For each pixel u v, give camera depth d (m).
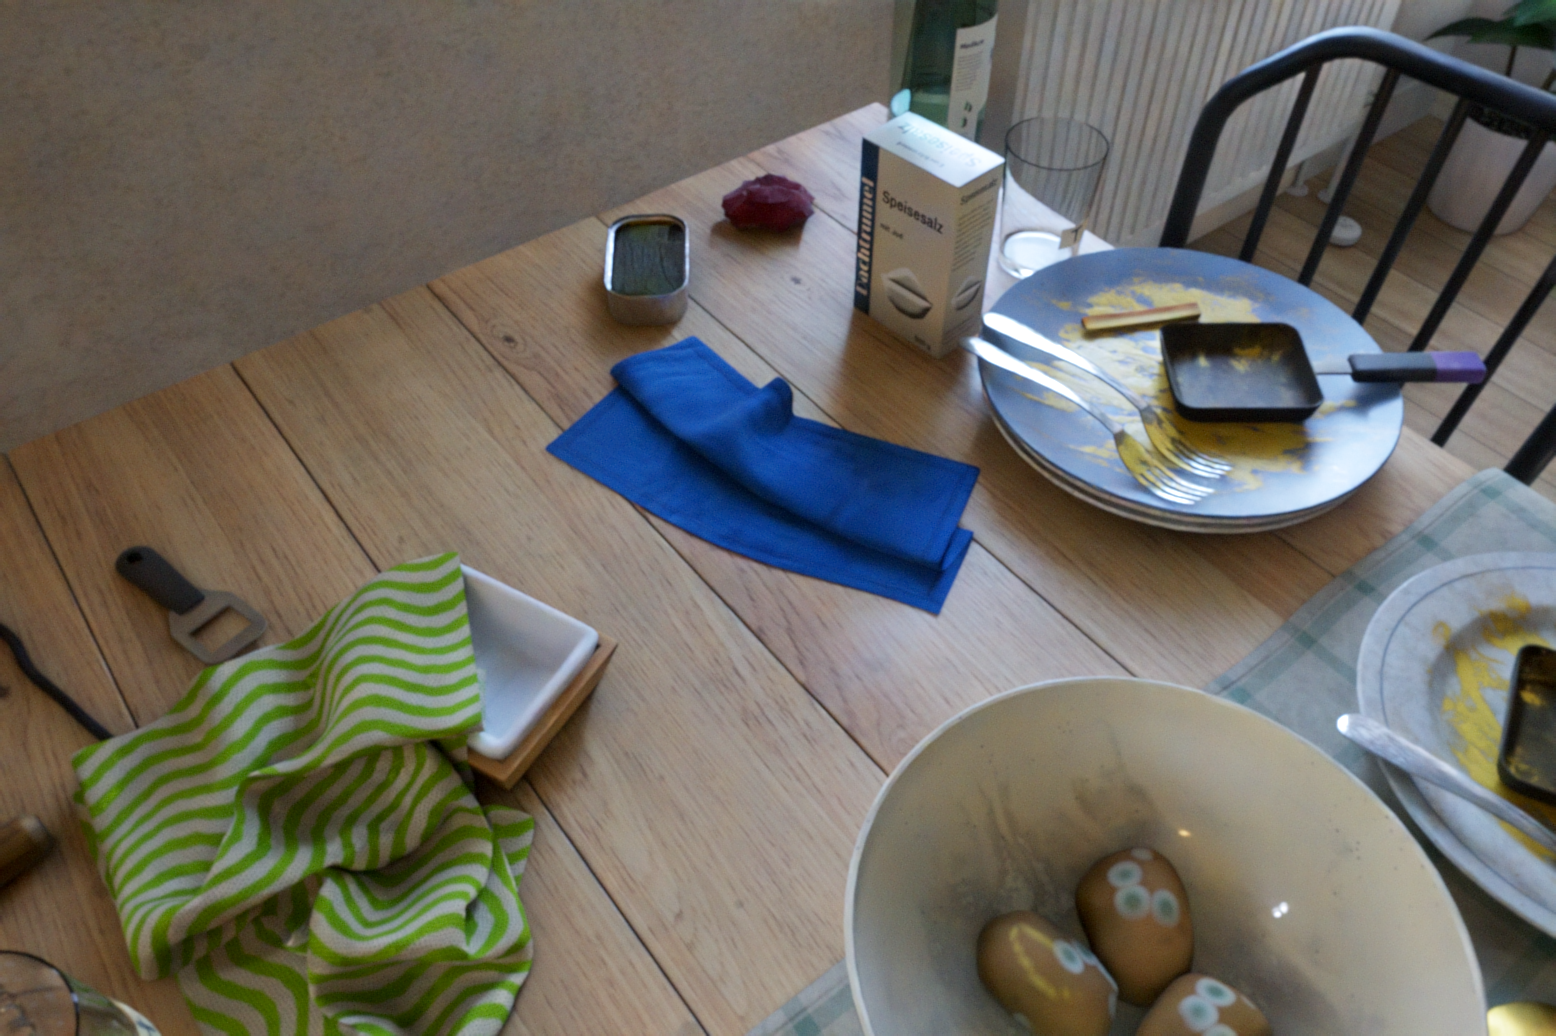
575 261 0.952
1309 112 2.050
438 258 1.288
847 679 0.683
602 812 0.626
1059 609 0.717
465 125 1.217
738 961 0.573
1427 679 0.661
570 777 0.640
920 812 0.545
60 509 0.771
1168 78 1.740
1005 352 0.822
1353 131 2.191
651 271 0.905
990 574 0.735
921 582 0.729
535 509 0.771
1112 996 0.521
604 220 0.990
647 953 0.576
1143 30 1.632
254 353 0.875
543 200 1.328
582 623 0.649
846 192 1.018
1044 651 0.696
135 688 0.678
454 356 0.873
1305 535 0.757
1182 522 0.733
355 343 0.883
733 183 1.028
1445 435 1.059
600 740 0.655
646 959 0.574
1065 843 0.583
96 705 0.670
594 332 0.892
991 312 0.837
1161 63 1.702
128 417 0.829
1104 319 0.850
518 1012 0.557
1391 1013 0.497
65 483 0.787
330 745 0.585
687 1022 0.554
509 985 0.557
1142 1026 0.515
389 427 0.823
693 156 1.422
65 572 0.736
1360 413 0.783
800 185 0.975
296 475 0.792
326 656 0.637
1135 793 0.580
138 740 0.639
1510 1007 0.553
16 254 1.028
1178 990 0.518
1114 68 1.642
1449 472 0.795
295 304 1.217
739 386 0.850
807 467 0.785
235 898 0.547
